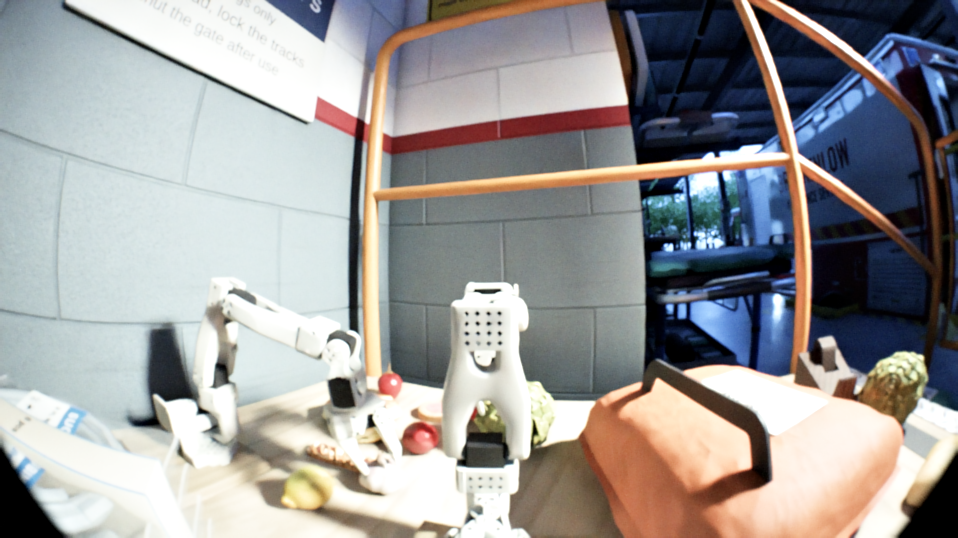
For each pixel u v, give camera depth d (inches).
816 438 4.47
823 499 2.26
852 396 7.53
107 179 10.91
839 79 148.04
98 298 9.26
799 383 13.03
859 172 64.91
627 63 44.61
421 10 44.38
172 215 15.25
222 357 12.26
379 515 9.24
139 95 12.92
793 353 16.76
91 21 8.50
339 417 10.84
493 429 15.28
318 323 12.59
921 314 26.37
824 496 2.33
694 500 5.23
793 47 131.71
